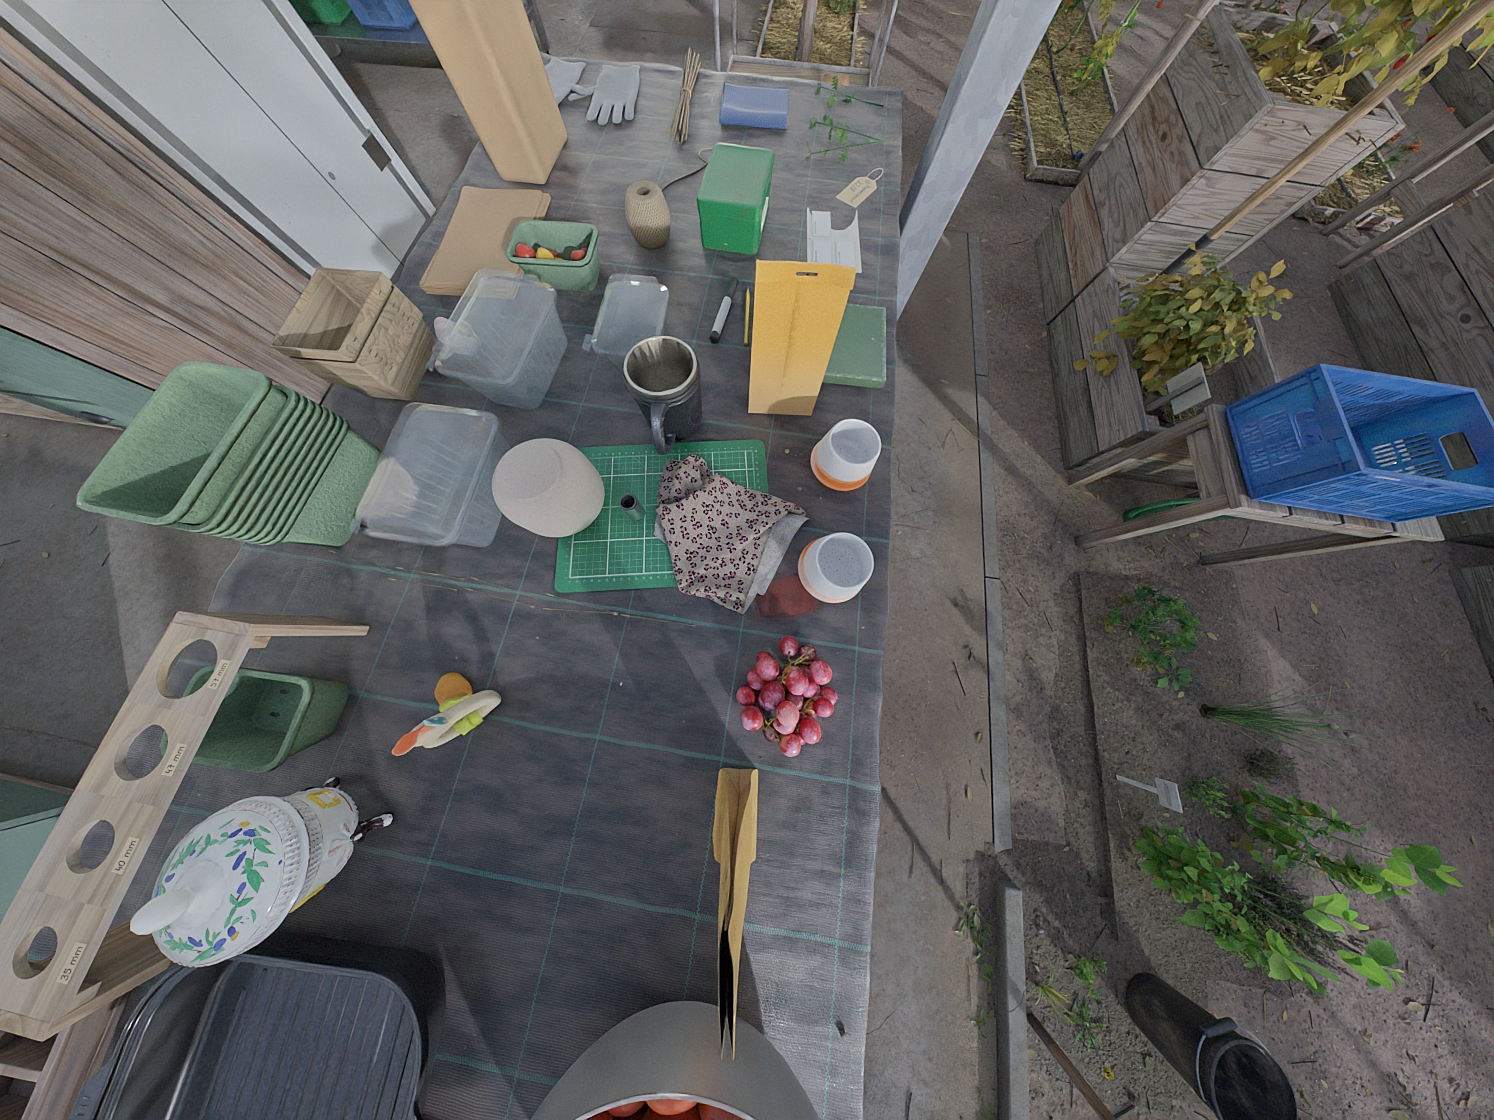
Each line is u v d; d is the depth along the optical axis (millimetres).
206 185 971
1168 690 1102
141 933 225
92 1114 256
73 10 728
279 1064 297
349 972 286
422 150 1864
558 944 328
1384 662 1147
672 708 386
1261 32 1020
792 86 720
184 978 286
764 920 334
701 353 522
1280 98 879
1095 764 1056
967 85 559
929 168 666
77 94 757
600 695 389
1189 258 1075
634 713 384
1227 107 954
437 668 396
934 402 1424
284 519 362
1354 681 1129
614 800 361
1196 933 929
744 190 524
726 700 388
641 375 429
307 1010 309
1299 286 1630
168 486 339
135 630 1155
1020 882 972
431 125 1927
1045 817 1020
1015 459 1353
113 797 269
